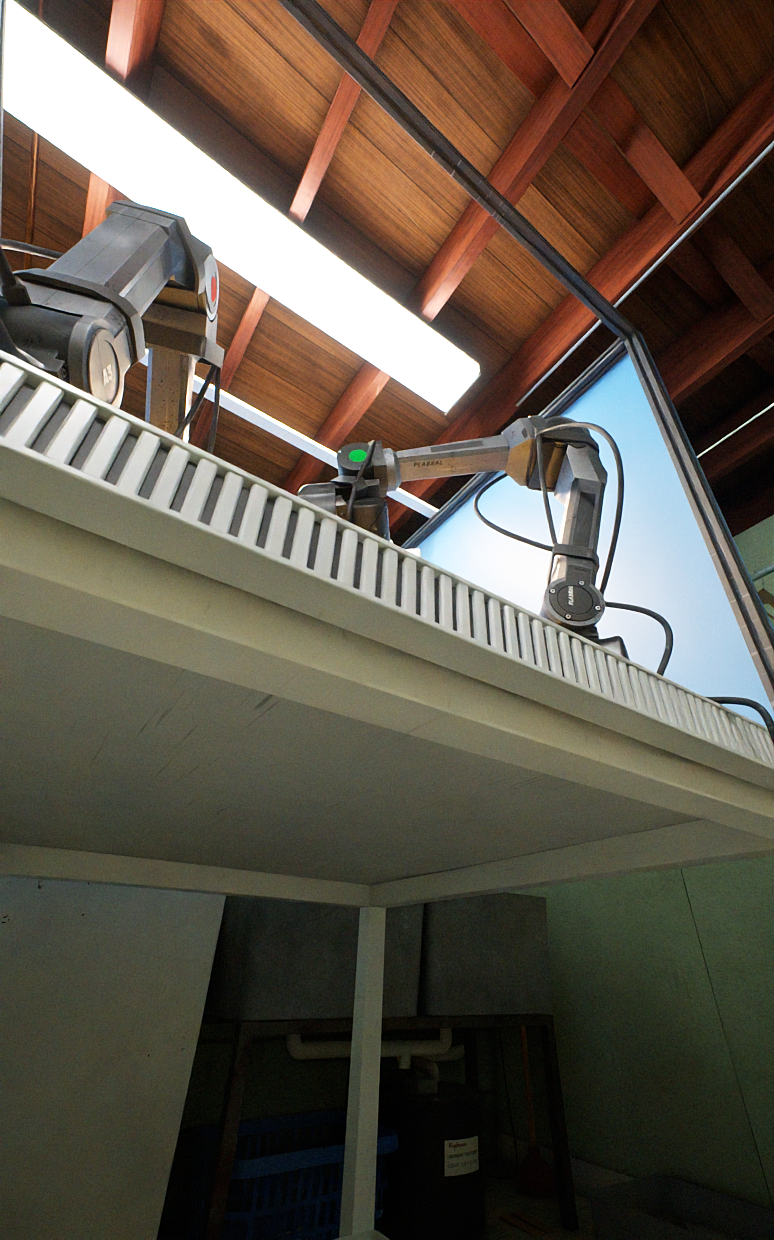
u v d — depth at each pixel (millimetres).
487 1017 1726
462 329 1753
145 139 1147
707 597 842
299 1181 1305
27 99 1106
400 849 876
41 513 222
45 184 1461
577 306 1585
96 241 406
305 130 1354
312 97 1306
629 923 2014
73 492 201
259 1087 1774
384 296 1427
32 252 431
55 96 1100
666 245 1345
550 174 1417
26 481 197
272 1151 1591
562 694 335
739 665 764
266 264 1334
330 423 1951
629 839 751
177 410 578
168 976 1102
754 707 423
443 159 936
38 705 424
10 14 1020
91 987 1026
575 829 739
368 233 1532
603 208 1476
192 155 1175
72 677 382
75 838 854
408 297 1660
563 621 521
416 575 291
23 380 202
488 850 870
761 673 707
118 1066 1000
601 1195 1522
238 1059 1295
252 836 816
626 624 955
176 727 456
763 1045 1582
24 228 1546
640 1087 1805
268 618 265
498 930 1873
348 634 291
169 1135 1000
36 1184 887
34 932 1014
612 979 1995
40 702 419
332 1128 1845
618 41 1068
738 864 1784
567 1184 1637
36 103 1110
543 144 1189
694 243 1544
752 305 1495
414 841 822
